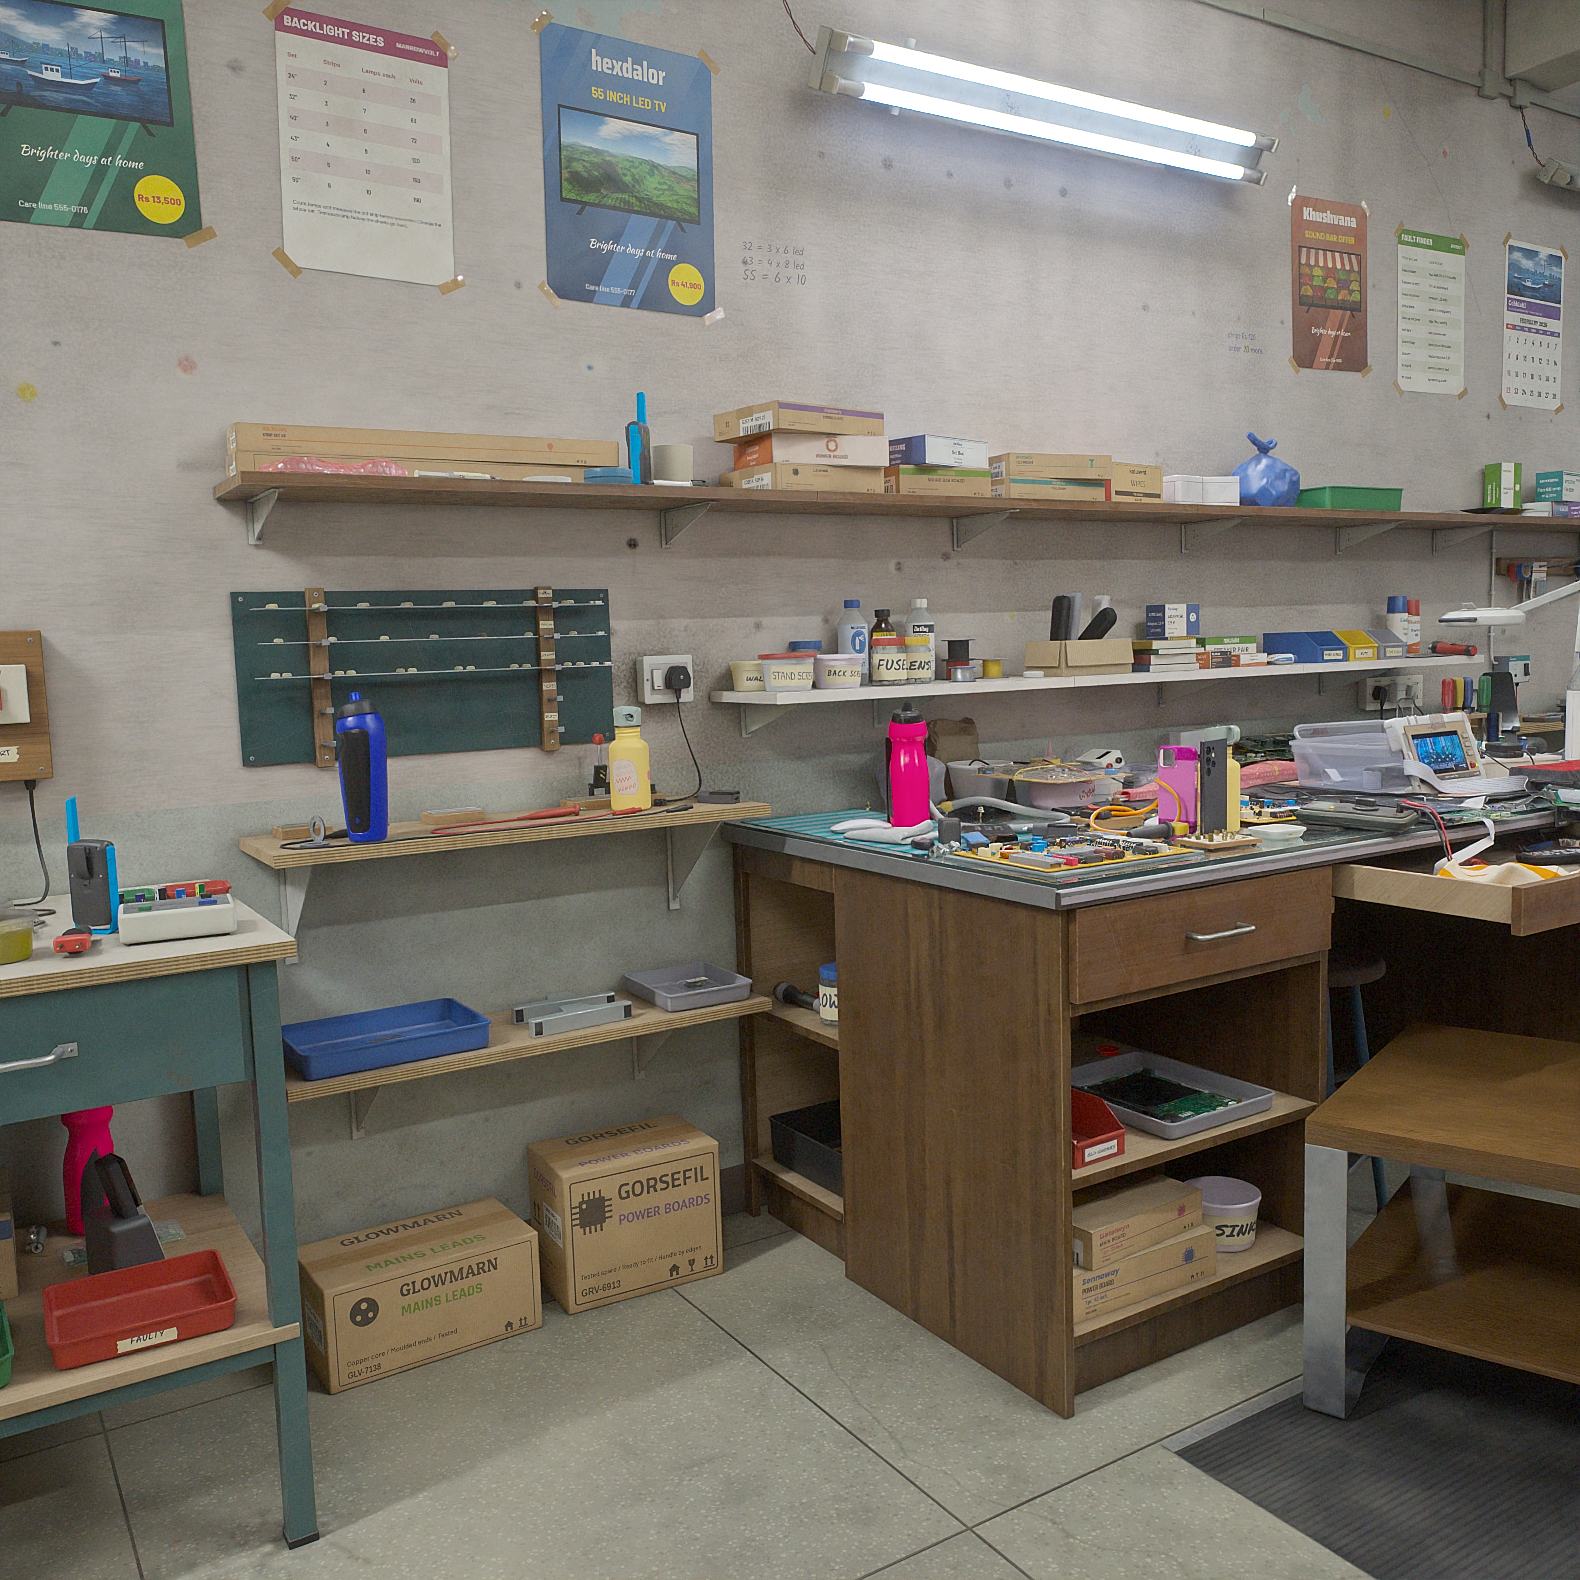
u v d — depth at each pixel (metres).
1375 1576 1.690
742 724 2.749
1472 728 3.786
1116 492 3.003
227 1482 1.961
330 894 2.353
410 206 2.340
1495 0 3.864
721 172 2.643
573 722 2.558
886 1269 2.415
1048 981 2.001
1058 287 3.104
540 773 2.537
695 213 2.619
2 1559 1.808
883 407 2.878
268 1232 1.765
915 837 2.368
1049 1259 2.049
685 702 2.684
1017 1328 2.126
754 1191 2.804
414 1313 2.249
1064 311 3.118
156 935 1.731
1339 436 3.647
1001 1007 2.095
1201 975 2.108
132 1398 1.698
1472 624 3.180
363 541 2.340
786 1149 2.730
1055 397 3.122
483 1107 2.526
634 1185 2.459
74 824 1.797
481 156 2.399
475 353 2.418
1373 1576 1.692
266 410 2.244
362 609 2.341
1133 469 3.038
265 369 2.239
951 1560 1.746
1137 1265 2.144
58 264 2.075
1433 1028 2.423
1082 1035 2.746
